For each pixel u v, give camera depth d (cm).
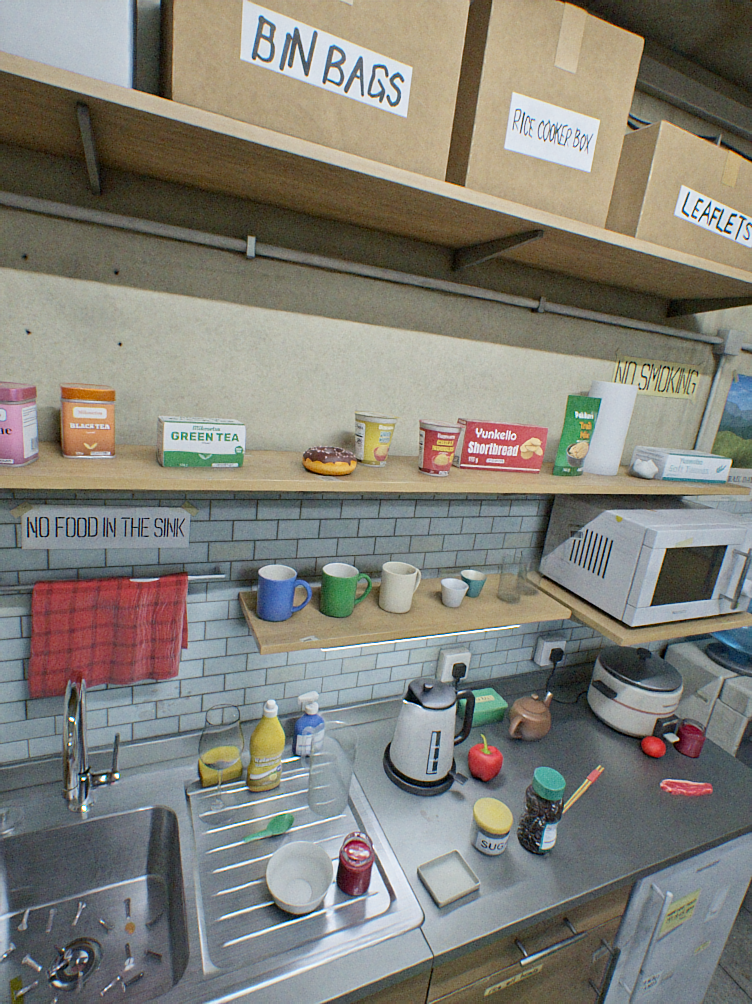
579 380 142.1
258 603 108.5
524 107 86.7
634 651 160.8
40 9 59.3
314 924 92.7
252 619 108.4
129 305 95.5
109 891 109.9
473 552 144.5
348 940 90.2
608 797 129.2
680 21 114.4
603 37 87.8
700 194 103.0
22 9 58.8
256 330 105.4
